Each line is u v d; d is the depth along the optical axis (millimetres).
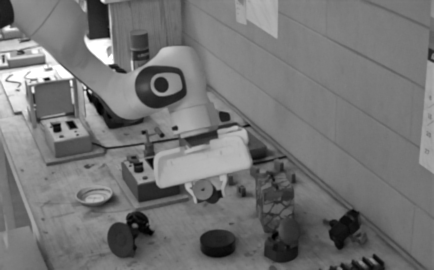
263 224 1811
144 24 2816
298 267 1718
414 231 1705
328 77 1952
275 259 1738
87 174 2167
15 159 2268
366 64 1773
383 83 1720
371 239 1814
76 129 2298
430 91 1556
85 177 2150
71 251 1801
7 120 2546
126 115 1634
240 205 1984
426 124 1590
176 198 2001
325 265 1722
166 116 2536
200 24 2748
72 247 1817
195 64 1627
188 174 1638
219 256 1759
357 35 1786
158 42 2862
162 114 2553
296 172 2144
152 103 1559
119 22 2778
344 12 1821
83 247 1816
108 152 2296
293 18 2073
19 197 3739
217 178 2125
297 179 2106
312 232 1853
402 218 1743
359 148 1871
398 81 1663
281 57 2184
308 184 2078
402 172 1711
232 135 1630
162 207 1985
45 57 3064
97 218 1940
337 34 1871
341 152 1958
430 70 1543
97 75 1624
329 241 1813
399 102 1674
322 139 2042
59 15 1457
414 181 1672
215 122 1632
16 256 1828
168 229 1884
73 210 1980
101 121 2514
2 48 3291
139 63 2723
